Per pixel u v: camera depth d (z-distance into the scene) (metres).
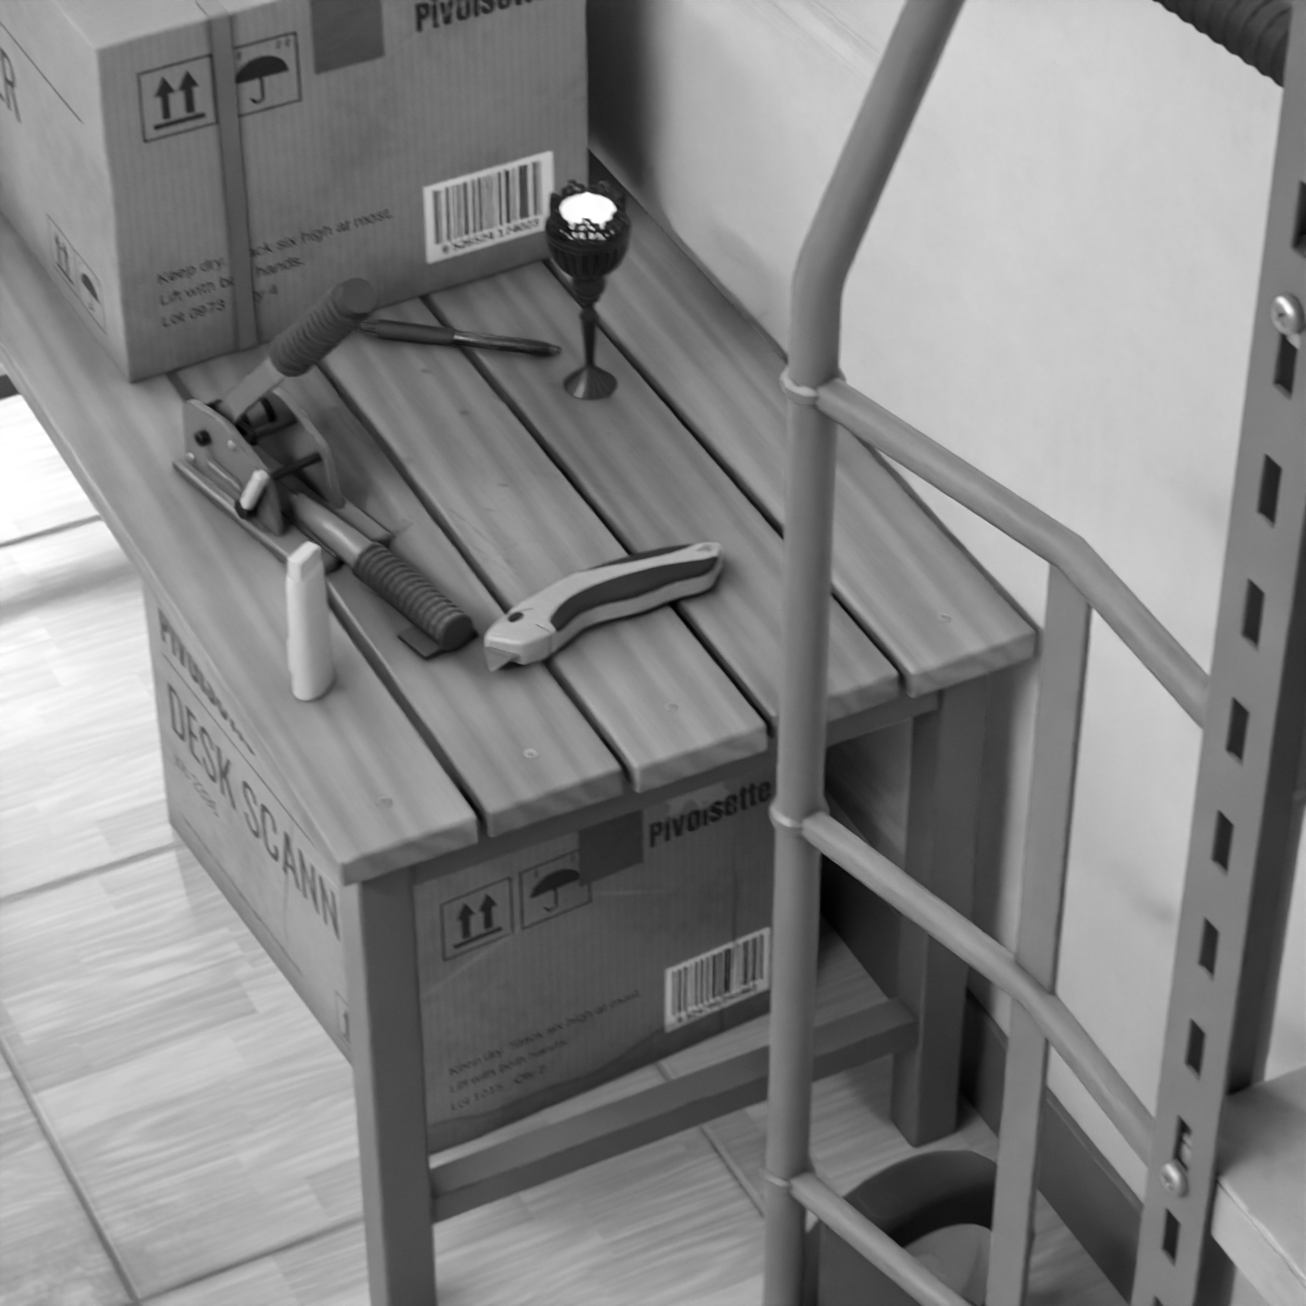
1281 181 1.097
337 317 2.183
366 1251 2.424
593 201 2.399
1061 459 2.217
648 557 2.307
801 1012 2.065
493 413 2.455
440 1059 2.516
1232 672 1.211
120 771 2.876
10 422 3.217
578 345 2.513
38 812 2.841
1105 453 2.166
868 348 2.411
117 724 2.917
